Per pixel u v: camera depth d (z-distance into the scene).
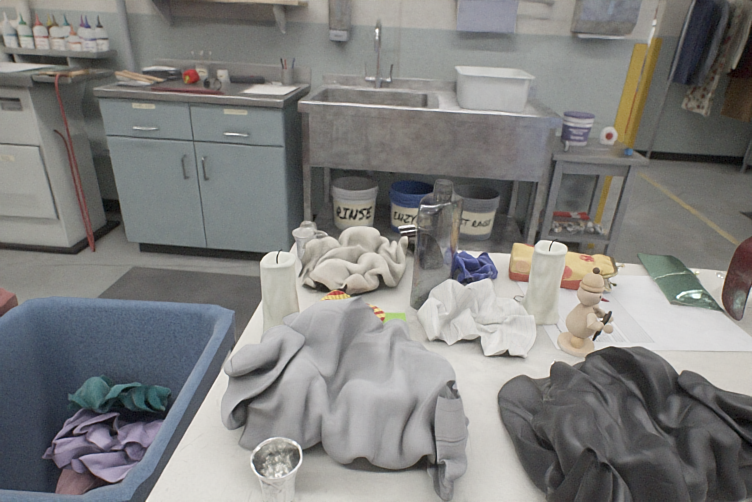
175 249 2.712
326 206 2.962
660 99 4.955
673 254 3.036
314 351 0.499
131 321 0.987
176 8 2.657
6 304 0.971
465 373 0.590
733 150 5.111
